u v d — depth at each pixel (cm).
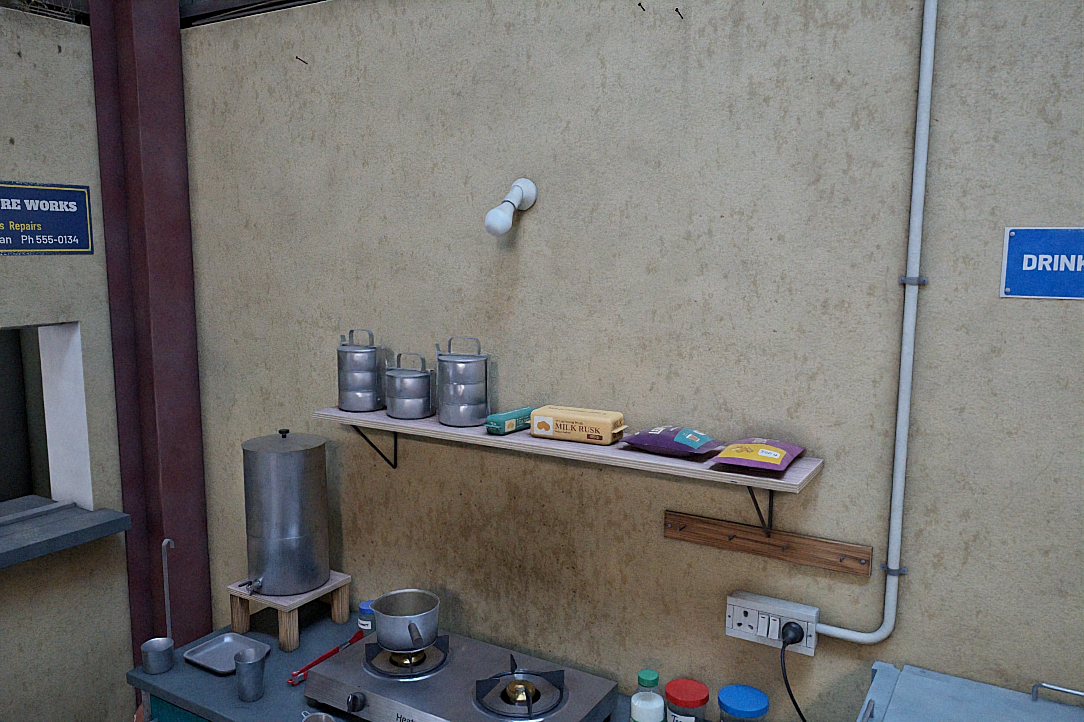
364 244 220.9
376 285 220.4
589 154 184.1
